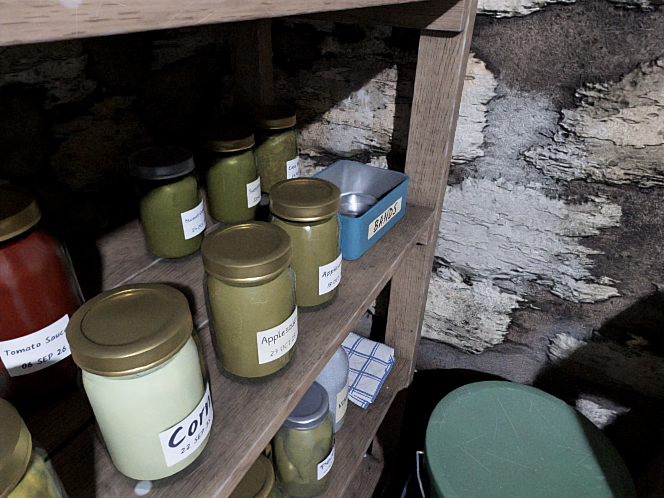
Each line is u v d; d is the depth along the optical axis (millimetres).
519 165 729
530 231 758
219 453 350
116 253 587
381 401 815
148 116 739
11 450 206
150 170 504
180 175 521
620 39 593
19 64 533
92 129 631
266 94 796
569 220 720
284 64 843
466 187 774
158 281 538
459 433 701
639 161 633
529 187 729
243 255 355
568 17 613
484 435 699
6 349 341
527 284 818
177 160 519
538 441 692
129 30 166
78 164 631
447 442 686
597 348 793
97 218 703
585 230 716
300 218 434
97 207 699
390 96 761
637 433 850
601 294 763
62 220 650
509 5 623
